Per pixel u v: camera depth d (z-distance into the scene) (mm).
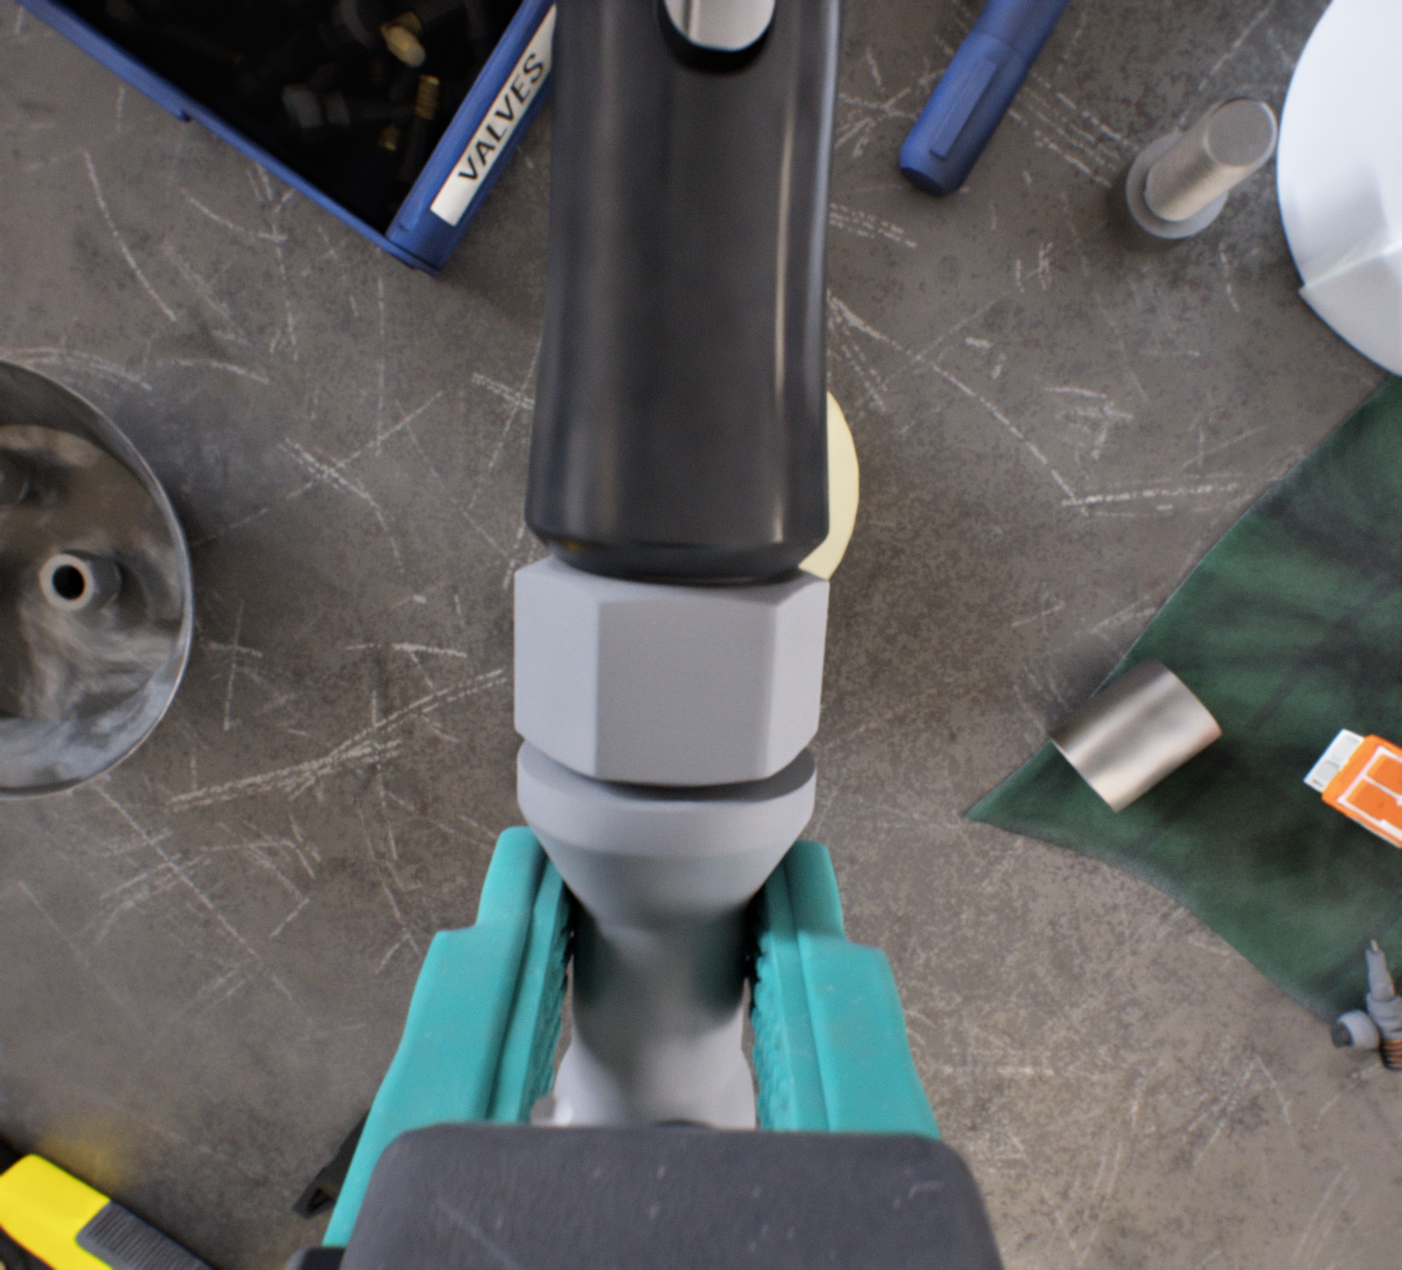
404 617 366
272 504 363
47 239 353
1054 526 343
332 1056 400
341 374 353
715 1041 137
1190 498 338
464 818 378
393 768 377
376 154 336
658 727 116
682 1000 132
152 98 270
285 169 285
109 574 349
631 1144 52
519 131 330
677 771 118
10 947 402
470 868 381
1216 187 272
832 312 337
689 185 103
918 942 372
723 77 101
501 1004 109
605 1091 137
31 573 362
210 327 354
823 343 117
